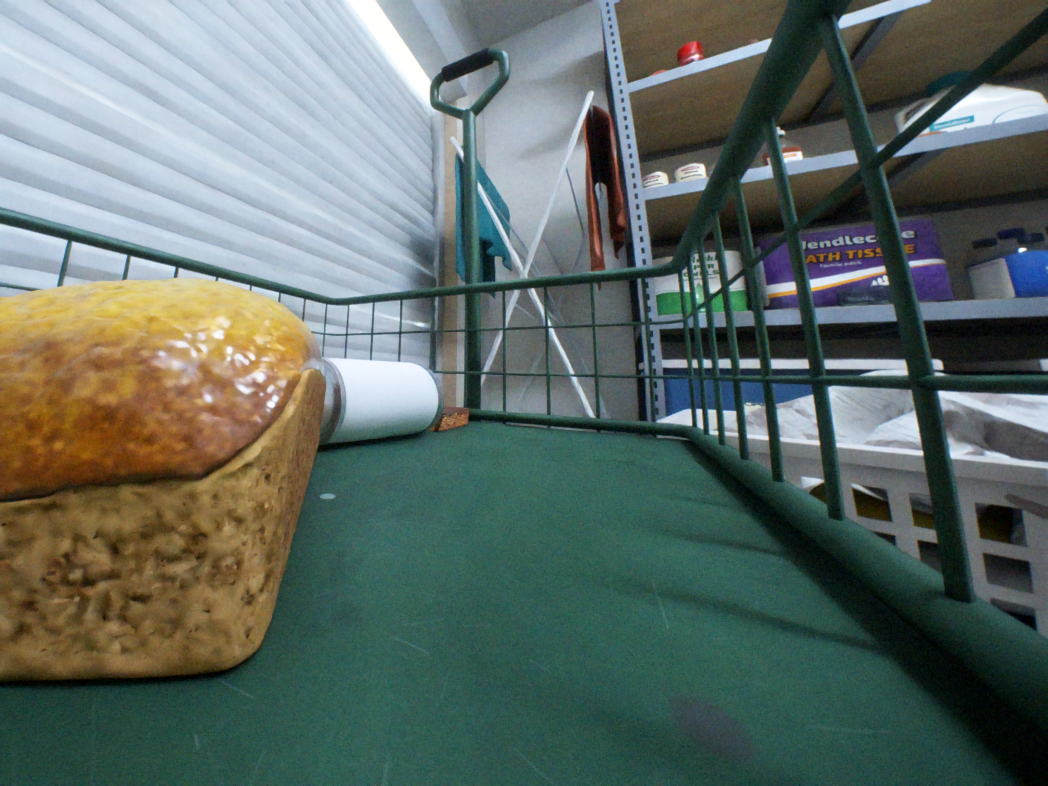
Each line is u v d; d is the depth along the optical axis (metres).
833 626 0.075
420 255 1.400
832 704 0.056
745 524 0.132
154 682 0.059
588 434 0.346
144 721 0.052
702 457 0.248
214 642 0.060
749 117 0.133
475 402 0.458
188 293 0.101
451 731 0.052
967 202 0.867
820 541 0.099
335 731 0.052
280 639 0.071
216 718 0.053
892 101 0.974
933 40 0.788
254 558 0.067
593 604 0.085
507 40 1.785
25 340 0.075
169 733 0.050
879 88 0.939
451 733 0.052
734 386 0.191
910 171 0.740
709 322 0.238
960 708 0.054
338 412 0.250
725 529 0.128
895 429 0.365
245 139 0.735
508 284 0.434
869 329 0.884
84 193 0.487
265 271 0.754
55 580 0.058
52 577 0.058
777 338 1.039
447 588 0.092
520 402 1.368
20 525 0.059
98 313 0.083
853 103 0.084
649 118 1.129
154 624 0.060
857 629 0.074
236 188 0.702
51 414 0.064
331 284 0.938
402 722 0.054
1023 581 0.289
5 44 0.423
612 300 1.329
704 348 1.149
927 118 0.064
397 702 0.057
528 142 1.626
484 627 0.077
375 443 0.284
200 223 0.635
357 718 0.054
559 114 1.566
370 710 0.056
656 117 1.123
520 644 0.072
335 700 0.057
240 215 0.708
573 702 0.058
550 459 0.241
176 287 0.105
